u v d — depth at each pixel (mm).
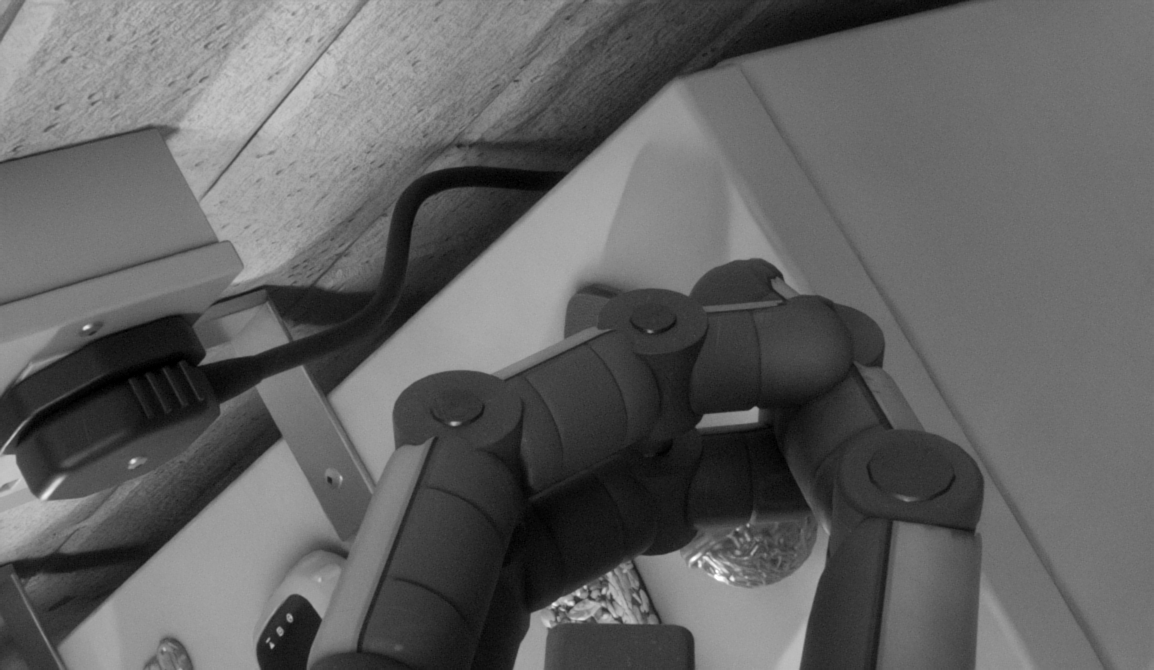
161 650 731
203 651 718
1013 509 484
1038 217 563
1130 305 571
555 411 242
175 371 429
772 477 267
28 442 418
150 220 424
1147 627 496
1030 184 569
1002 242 543
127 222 420
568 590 260
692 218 487
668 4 577
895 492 237
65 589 953
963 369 500
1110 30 657
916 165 535
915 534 231
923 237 519
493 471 231
